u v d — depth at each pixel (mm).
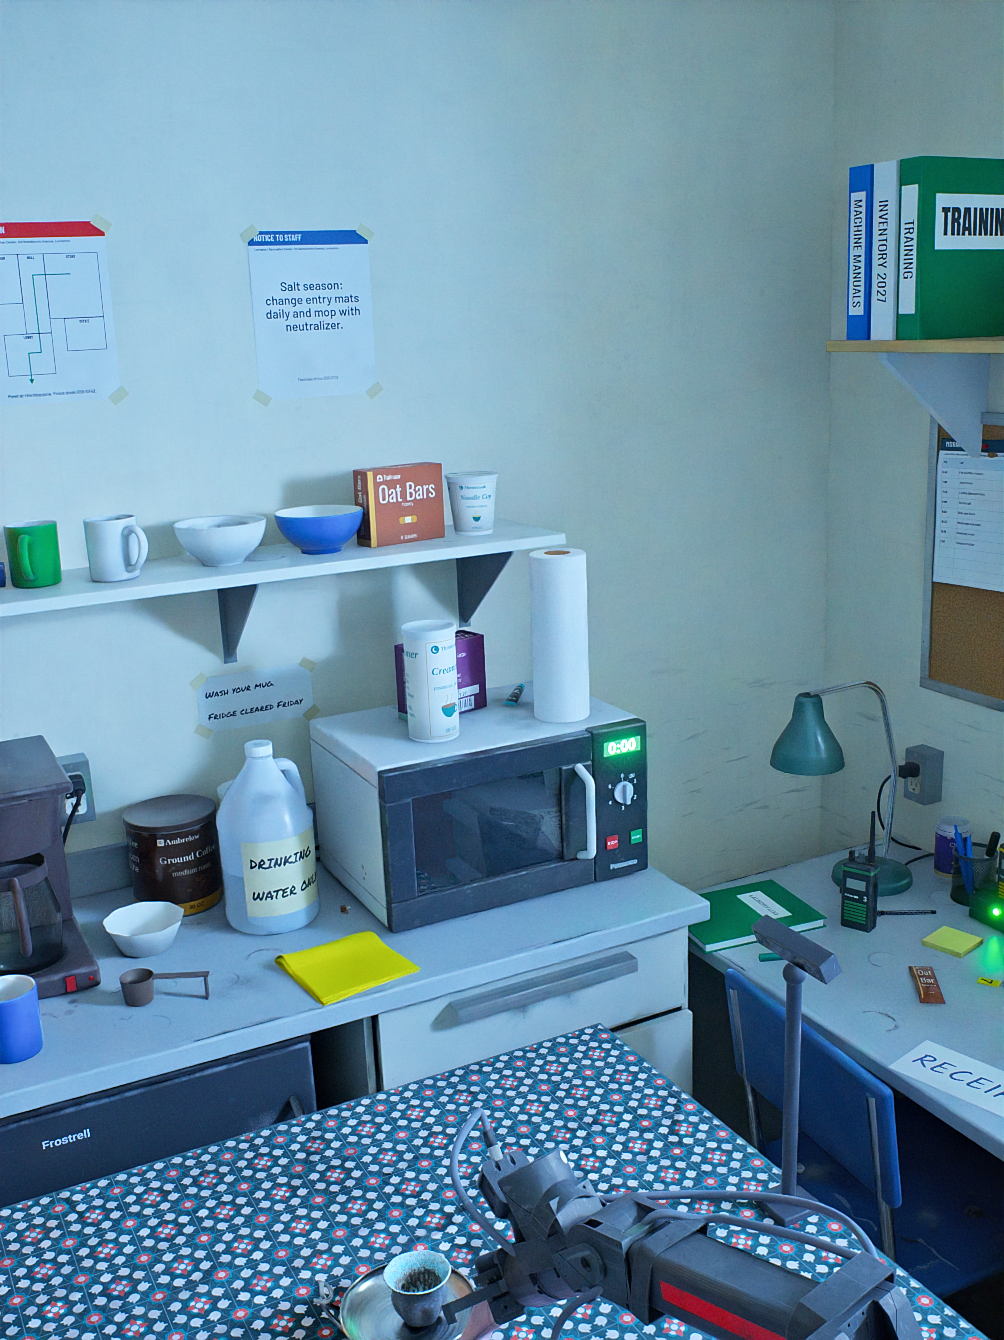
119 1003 1906
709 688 2830
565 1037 2013
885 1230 1845
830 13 2617
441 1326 1416
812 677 2958
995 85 2303
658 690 2769
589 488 2590
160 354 2162
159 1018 1860
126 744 2273
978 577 2478
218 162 2139
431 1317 1400
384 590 2435
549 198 2422
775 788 2977
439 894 2085
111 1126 1813
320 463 2328
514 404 2478
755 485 2774
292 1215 1627
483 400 2447
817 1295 888
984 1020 2045
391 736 2173
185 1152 1762
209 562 2122
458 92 2300
